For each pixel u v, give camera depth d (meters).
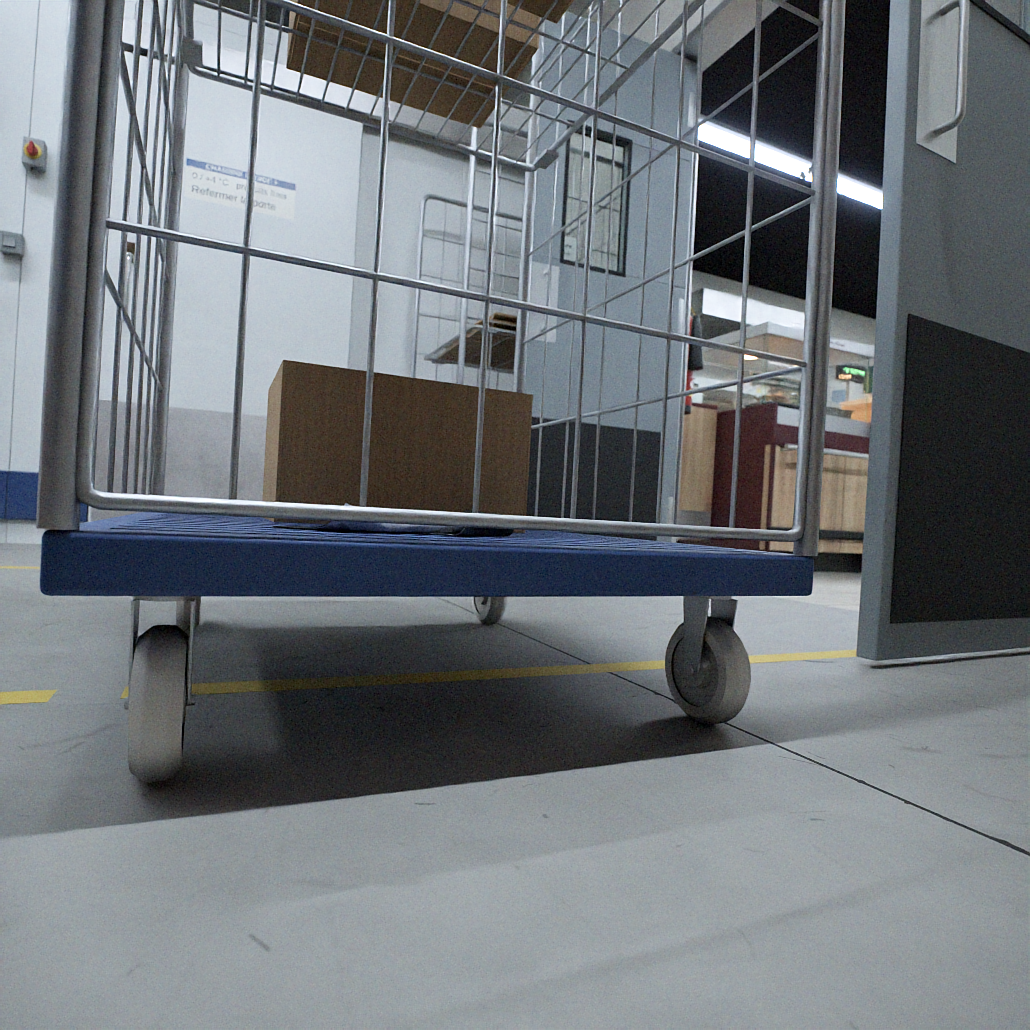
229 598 1.517
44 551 0.422
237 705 0.728
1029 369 1.295
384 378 0.888
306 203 3.000
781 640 1.364
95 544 0.434
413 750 0.624
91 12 0.419
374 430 0.885
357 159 3.089
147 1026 0.276
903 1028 0.298
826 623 1.657
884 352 1.122
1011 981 0.333
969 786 0.603
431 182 3.336
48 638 0.997
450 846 0.447
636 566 0.616
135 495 0.446
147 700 0.473
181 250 2.794
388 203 3.248
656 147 2.716
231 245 0.466
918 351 1.128
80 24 0.416
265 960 0.323
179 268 2.793
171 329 1.142
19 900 0.356
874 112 4.107
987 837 0.499
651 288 2.727
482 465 0.952
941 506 1.174
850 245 6.061
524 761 0.612
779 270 6.762
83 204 0.422
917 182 1.120
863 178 4.894
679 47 2.733
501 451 0.963
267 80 2.896
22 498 2.644
